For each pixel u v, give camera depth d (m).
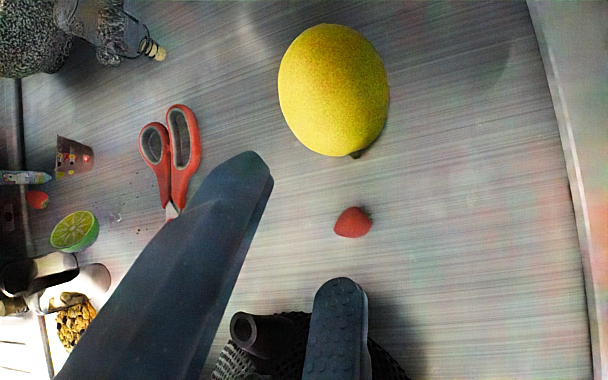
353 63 0.165
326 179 0.237
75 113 0.343
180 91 0.287
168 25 0.294
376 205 0.224
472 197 0.202
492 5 0.197
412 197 0.216
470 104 0.203
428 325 0.211
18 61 0.293
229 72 0.269
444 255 0.208
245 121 0.262
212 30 0.276
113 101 0.320
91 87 0.334
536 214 0.188
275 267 0.252
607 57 0.162
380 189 0.223
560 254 0.183
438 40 0.210
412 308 0.215
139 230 0.304
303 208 0.244
